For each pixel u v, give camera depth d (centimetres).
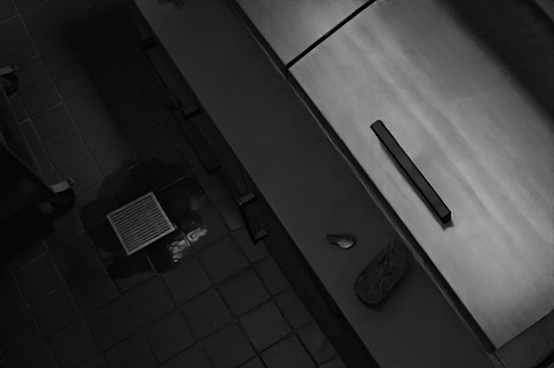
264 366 168.0
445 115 84.6
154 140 187.1
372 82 87.6
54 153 179.5
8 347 156.5
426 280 85.1
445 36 85.5
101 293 166.8
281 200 85.7
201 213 181.0
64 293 164.8
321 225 85.3
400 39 87.1
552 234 79.8
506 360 84.8
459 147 83.7
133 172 181.9
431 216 83.8
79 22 199.2
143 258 172.7
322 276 82.6
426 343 81.7
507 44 83.3
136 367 161.3
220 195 184.2
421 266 85.8
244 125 89.1
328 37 89.9
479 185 82.6
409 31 86.9
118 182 179.9
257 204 120.6
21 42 192.2
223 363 166.1
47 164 177.8
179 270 173.4
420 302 83.7
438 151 84.4
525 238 80.6
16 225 169.1
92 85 190.6
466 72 84.3
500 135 82.5
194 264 174.8
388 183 85.7
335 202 87.0
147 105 191.3
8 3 197.5
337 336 128.4
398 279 80.1
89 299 165.6
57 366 157.5
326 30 90.1
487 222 82.0
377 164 86.3
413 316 82.8
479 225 82.2
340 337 124.3
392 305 82.9
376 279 78.9
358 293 78.4
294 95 92.6
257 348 169.4
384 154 86.2
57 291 164.6
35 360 156.7
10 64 177.2
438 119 84.7
